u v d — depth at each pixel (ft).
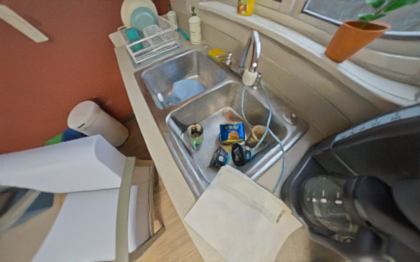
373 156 0.551
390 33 0.740
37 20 1.686
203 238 0.855
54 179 1.743
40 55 1.943
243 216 0.867
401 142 0.448
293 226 0.817
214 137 1.916
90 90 3.154
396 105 0.635
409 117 0.438
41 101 2.443
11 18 1.579
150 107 1.503
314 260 0.712
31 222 3.095
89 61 2.611
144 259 2.711
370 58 0.784
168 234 3.058
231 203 0.952
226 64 1.805
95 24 2.147
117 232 1.534
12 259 2.740
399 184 0.387
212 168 1.685
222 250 0.794
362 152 0.592
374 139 0.515
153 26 2.180
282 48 1.236
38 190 1.937
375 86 0.713
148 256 2.755
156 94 2.353
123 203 1.785
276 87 1.548
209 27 2.013
